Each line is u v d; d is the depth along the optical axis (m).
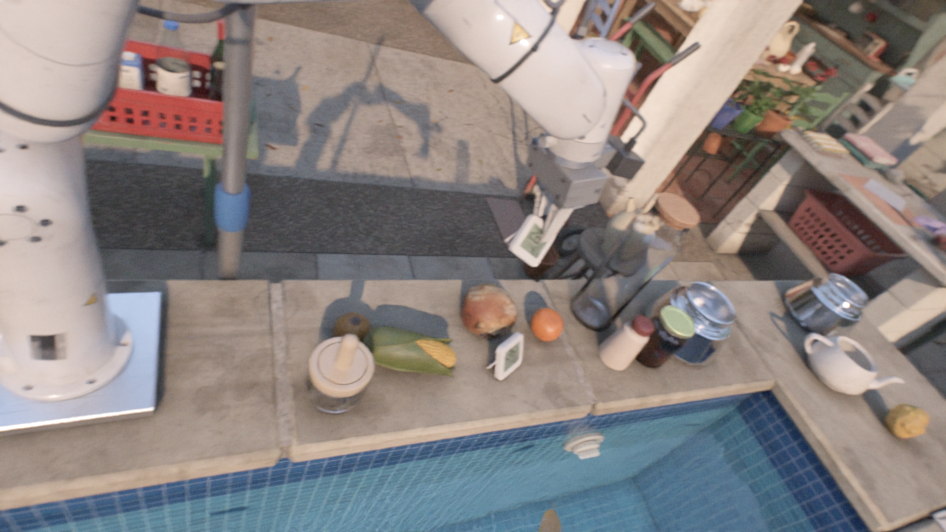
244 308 0.754
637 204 3.090
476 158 2.959
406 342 0.740
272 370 0.705
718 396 1.032
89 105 0.388
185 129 1.563
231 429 0.635
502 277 2.348
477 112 3.343
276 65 2.870
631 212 1.908
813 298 1.249
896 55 5.206
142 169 2.026
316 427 0.674
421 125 2.989
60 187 0.420
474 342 0.865
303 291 0.812
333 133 2.632
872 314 2.428
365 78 3.124
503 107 3.527
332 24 3.449
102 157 1.997
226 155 0.615
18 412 0.555
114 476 0.564
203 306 0.733
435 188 2.625
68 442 0.568
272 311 0.772
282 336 0.750
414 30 3.863
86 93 0.378
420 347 0.748
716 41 2.410
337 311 0.809
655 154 2.788
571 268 2.577
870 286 2.765
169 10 2.858
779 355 1.153
